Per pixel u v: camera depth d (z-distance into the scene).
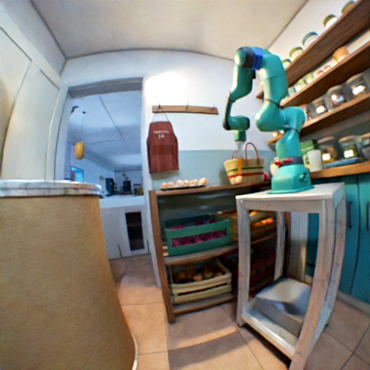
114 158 7.034
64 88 0.929
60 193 0.276
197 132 1.201
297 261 0.768
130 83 1.196
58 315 0.179
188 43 1.196
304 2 0.523
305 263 0.700
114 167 9.156
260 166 0.983
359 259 0.351
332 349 0.203
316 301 0.220
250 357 0.306
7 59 0.331
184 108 1.182
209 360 0.330
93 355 0.194
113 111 2.935
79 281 0.267
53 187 0.256
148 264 1.401
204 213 1.132
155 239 0.639
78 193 0.336
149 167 1.048
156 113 1.147
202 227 0.748
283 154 0.481
